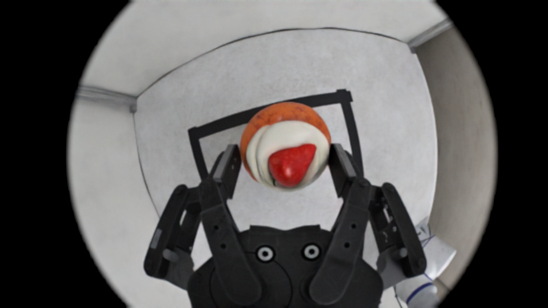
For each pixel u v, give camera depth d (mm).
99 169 160
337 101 363
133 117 359
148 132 344
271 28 310
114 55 101
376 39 335
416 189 419
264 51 336
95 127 145
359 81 357
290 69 347
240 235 52
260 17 248
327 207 399
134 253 193
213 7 164
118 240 157
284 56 341
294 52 340
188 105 345
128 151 298
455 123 342
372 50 342
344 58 346
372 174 394
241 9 203
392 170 398
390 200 59
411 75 356
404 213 51
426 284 182
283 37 331
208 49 313
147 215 326
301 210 396
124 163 274
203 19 187
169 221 51
